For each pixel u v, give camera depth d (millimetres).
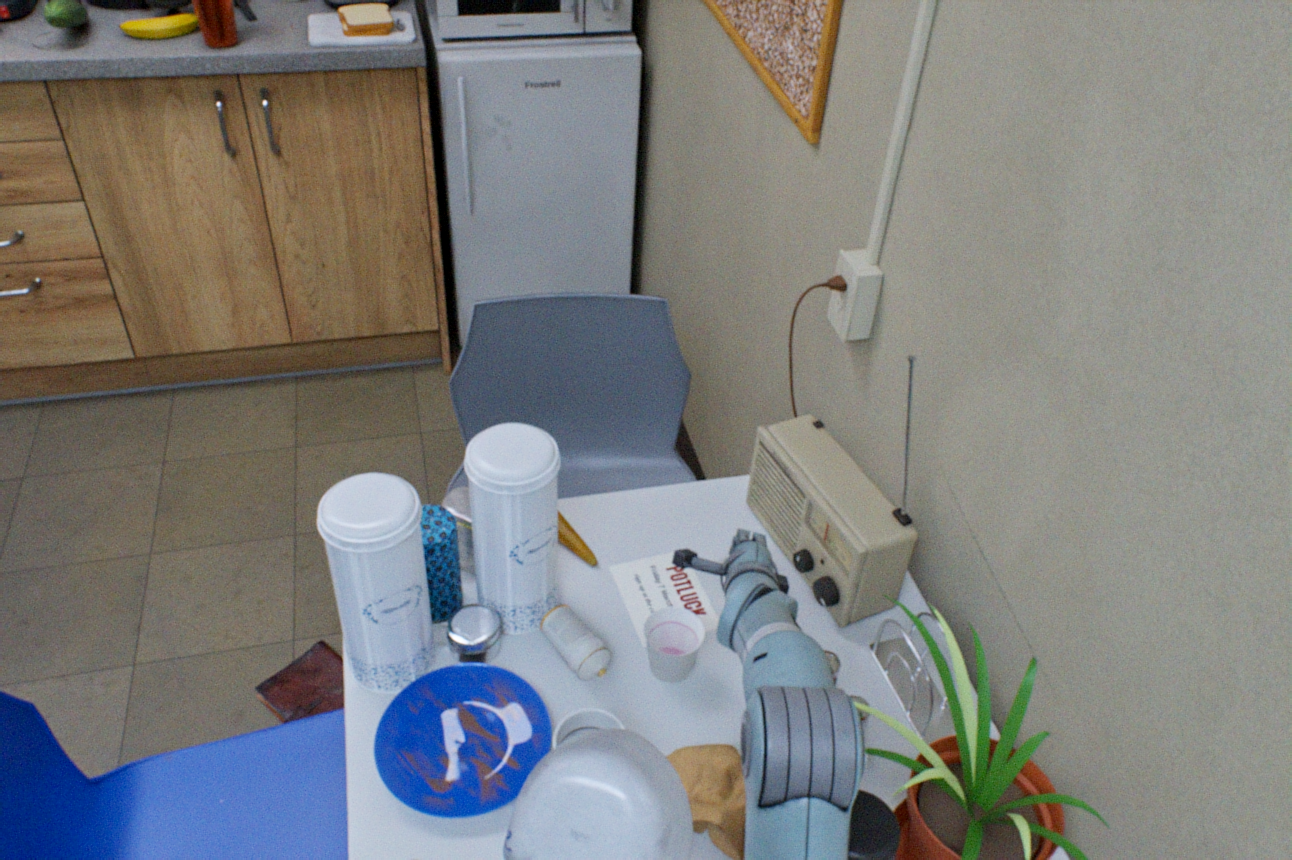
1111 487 1065
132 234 2500
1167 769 1036
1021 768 1055
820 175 1678
